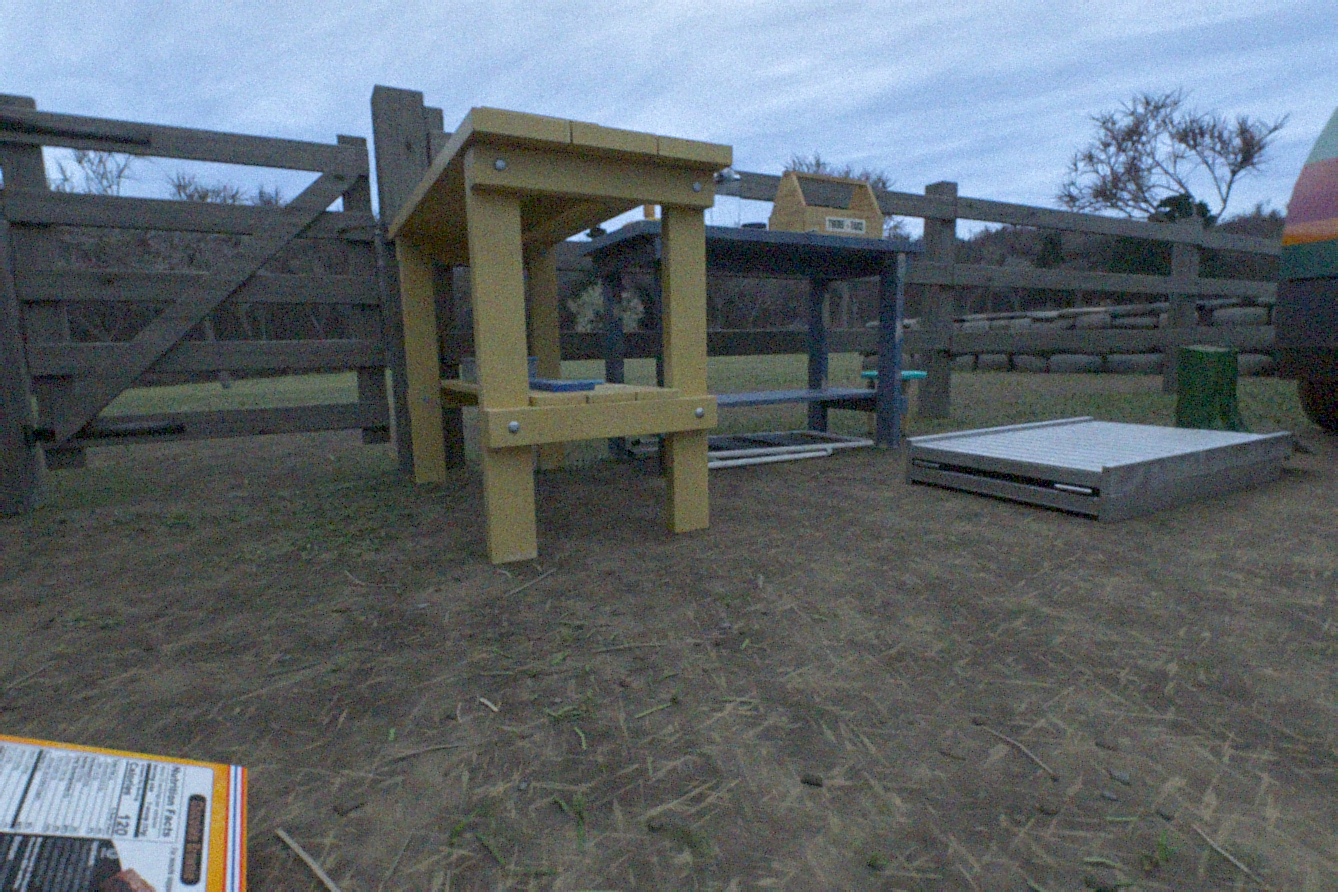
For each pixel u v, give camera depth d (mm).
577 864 520
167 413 1977
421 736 699
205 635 969
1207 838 528
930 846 530
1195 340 4730
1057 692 758
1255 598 1016
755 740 679
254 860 532
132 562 1329
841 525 1483
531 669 842
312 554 1344
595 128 1165
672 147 1241
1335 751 639
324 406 2175
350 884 505
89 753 457
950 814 566
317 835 558
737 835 547
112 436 1917
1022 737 673
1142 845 526
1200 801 574
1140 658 834
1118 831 542
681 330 1397
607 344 2415
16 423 1778
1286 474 1918
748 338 2868
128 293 1902
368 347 2219
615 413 1303
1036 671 807
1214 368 2248
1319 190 2258
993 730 687
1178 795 583
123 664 882
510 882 504
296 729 718
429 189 1444
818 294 2818
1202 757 635
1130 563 1188
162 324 1930
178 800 463
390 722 727
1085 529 1408
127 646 937
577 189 1215
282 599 1106
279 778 635
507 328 1220
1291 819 551
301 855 529
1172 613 968
